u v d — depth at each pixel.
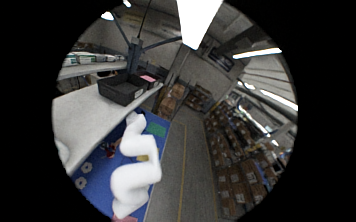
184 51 1.343
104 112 0.269
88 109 0.232
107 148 0.558
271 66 1.952
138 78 0.503
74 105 0.201
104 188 0.339
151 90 0.633
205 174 1.676
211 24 2.046
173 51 3.026
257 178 0.823
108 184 0.373
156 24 2.315
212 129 2.995
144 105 2.646
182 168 1.581
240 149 1.496
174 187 1.184
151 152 0.246
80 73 0.279
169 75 1.713
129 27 2.388
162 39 2.728
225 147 1.985
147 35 2.642
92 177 0.342
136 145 0.230
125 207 0.164
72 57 0.243
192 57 3.075
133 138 0.242
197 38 0.322
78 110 0.201
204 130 3.337
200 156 2.095
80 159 0.125
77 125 0.170
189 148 2.155
